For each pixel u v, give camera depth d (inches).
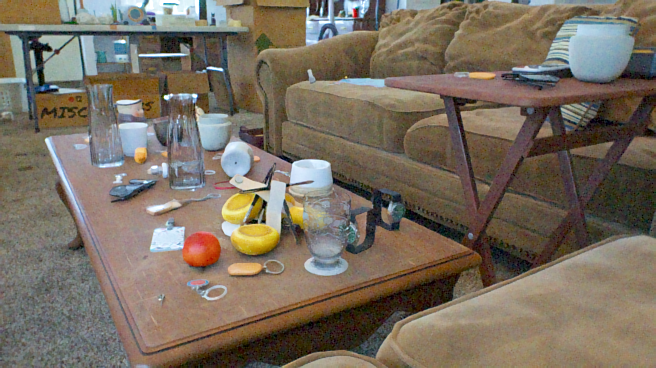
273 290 27.21
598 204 49.67
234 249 32.20
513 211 57.95
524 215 56.79
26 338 48.55
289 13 174.55
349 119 82.15
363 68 111.42
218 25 162.92
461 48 84.99
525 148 32.94
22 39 150.30
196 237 29.15
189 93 164.95
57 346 47.38
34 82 236.91
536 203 55.70
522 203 56.84
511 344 18.78
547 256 48.78
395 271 29.49
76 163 52.02
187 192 43.23
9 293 56.55
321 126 90.66
